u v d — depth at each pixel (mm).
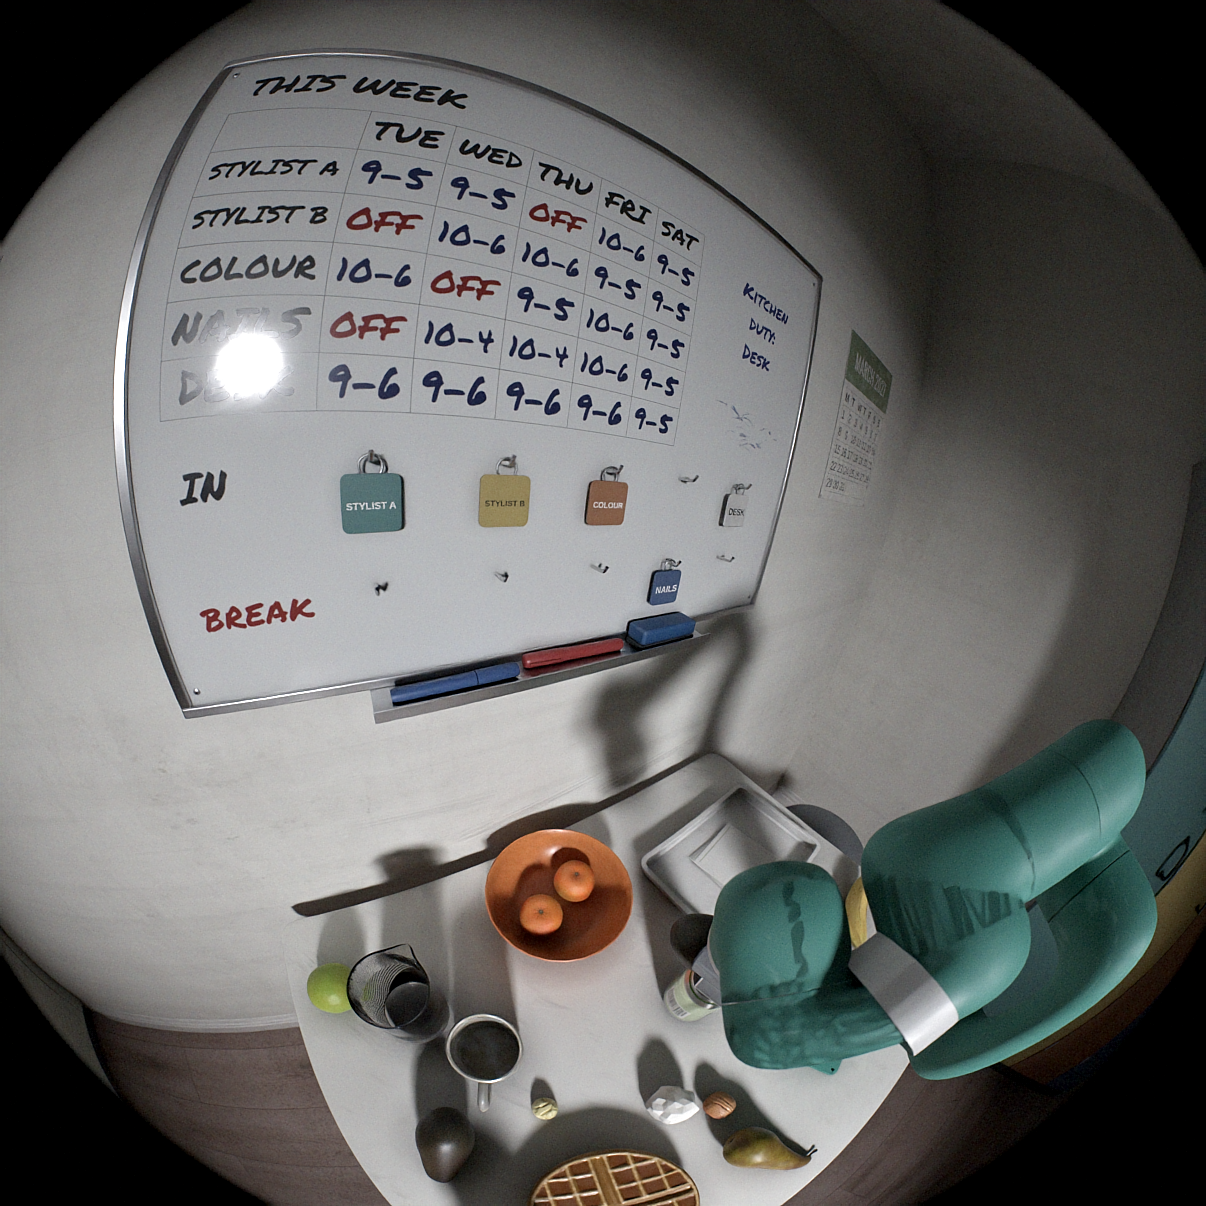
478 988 341
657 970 391
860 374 632
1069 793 97
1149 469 345
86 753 174
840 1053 82
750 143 297
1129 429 375
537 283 274
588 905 476
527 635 424
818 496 702
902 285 630
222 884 305
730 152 294
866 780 1190
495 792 518
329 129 121
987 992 64
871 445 771
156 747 229
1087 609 570
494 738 474
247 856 320
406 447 279
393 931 386
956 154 417
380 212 183
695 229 319
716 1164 125
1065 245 311
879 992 94
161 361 143
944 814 144
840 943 130
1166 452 278
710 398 432
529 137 198
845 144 361
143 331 124
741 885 171
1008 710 778
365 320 219
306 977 283
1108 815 75
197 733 255
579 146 221
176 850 257
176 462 179
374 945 359
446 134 168
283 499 239
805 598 848
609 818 640
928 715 1003
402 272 216
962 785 886
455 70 129
